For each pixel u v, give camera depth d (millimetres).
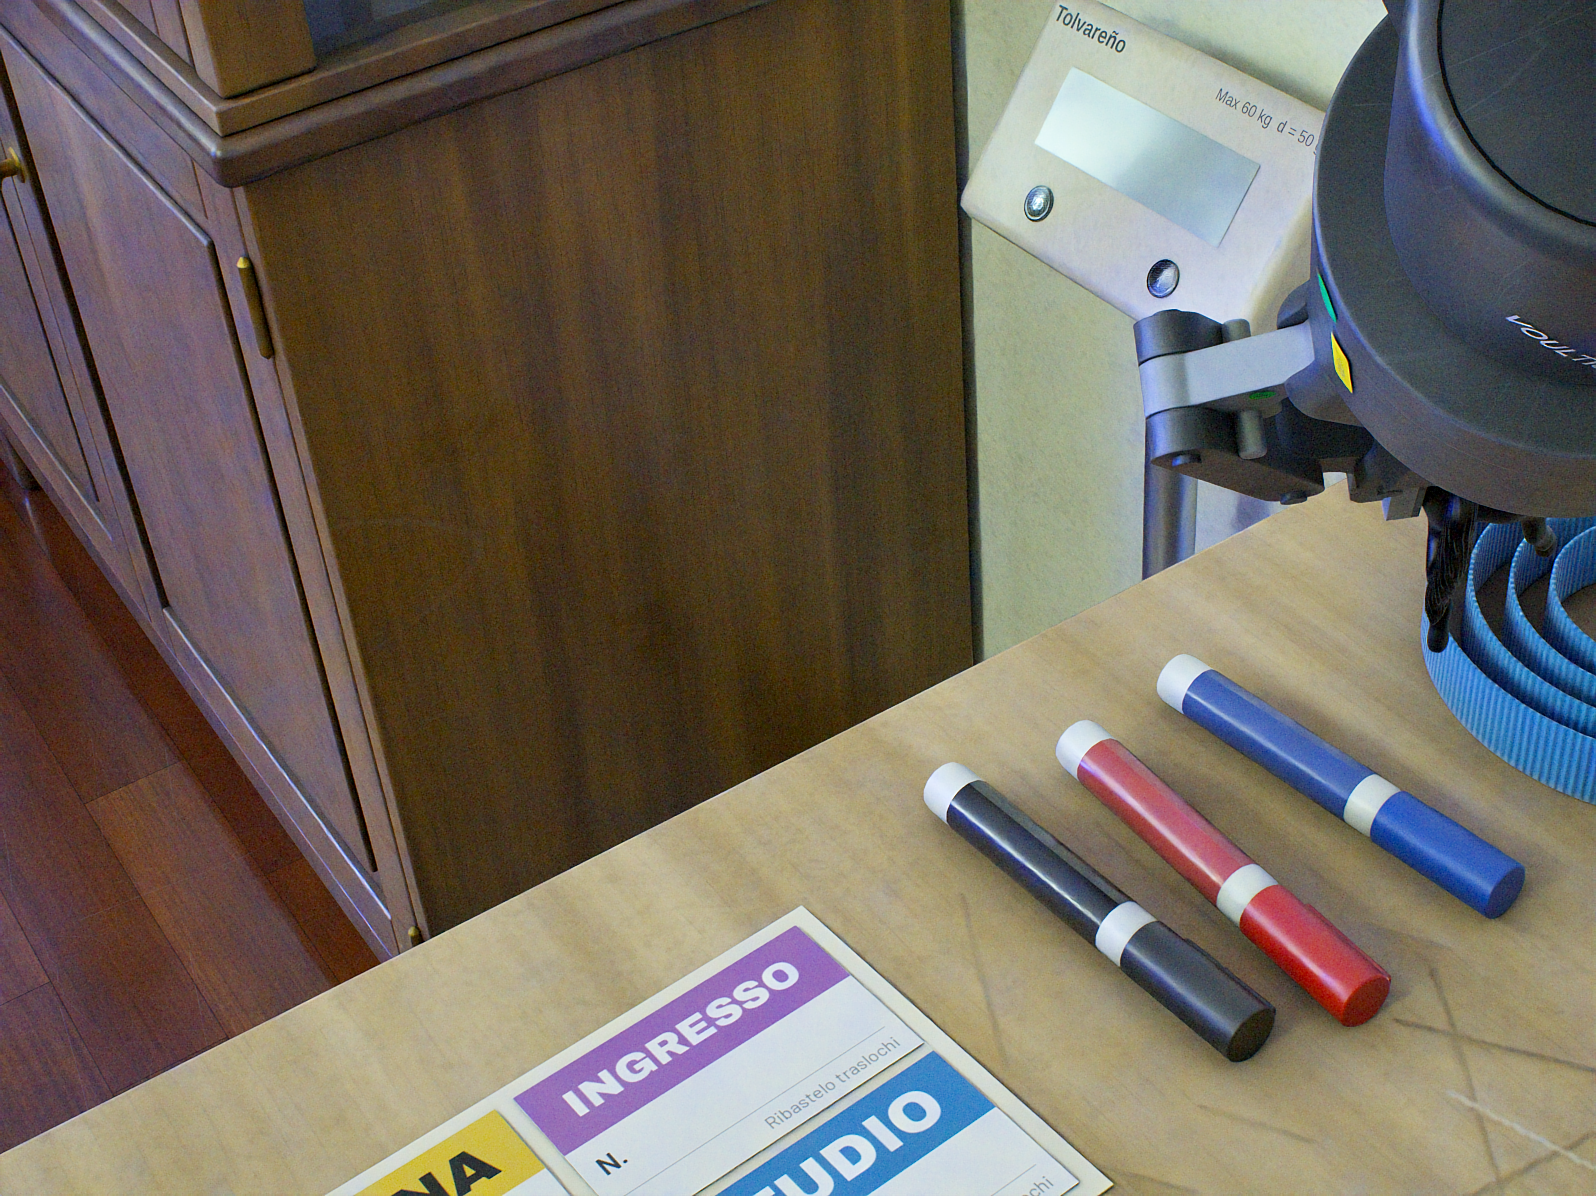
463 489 1263
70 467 1938
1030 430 1422
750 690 1473
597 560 1344
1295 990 658
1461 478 333
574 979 681
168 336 1380
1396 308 310
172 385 1427
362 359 1184
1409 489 442
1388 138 298
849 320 1362
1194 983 640
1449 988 654
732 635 1439
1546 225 254
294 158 1091
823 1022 658
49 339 1733
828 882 705
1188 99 1039
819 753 750
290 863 1817
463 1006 675
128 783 1904
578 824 1445
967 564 1532
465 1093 650
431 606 1291
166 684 2002
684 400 1321
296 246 1129
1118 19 1078
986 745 748
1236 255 1008
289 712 1524
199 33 1057
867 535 1463
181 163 1180
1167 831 690
